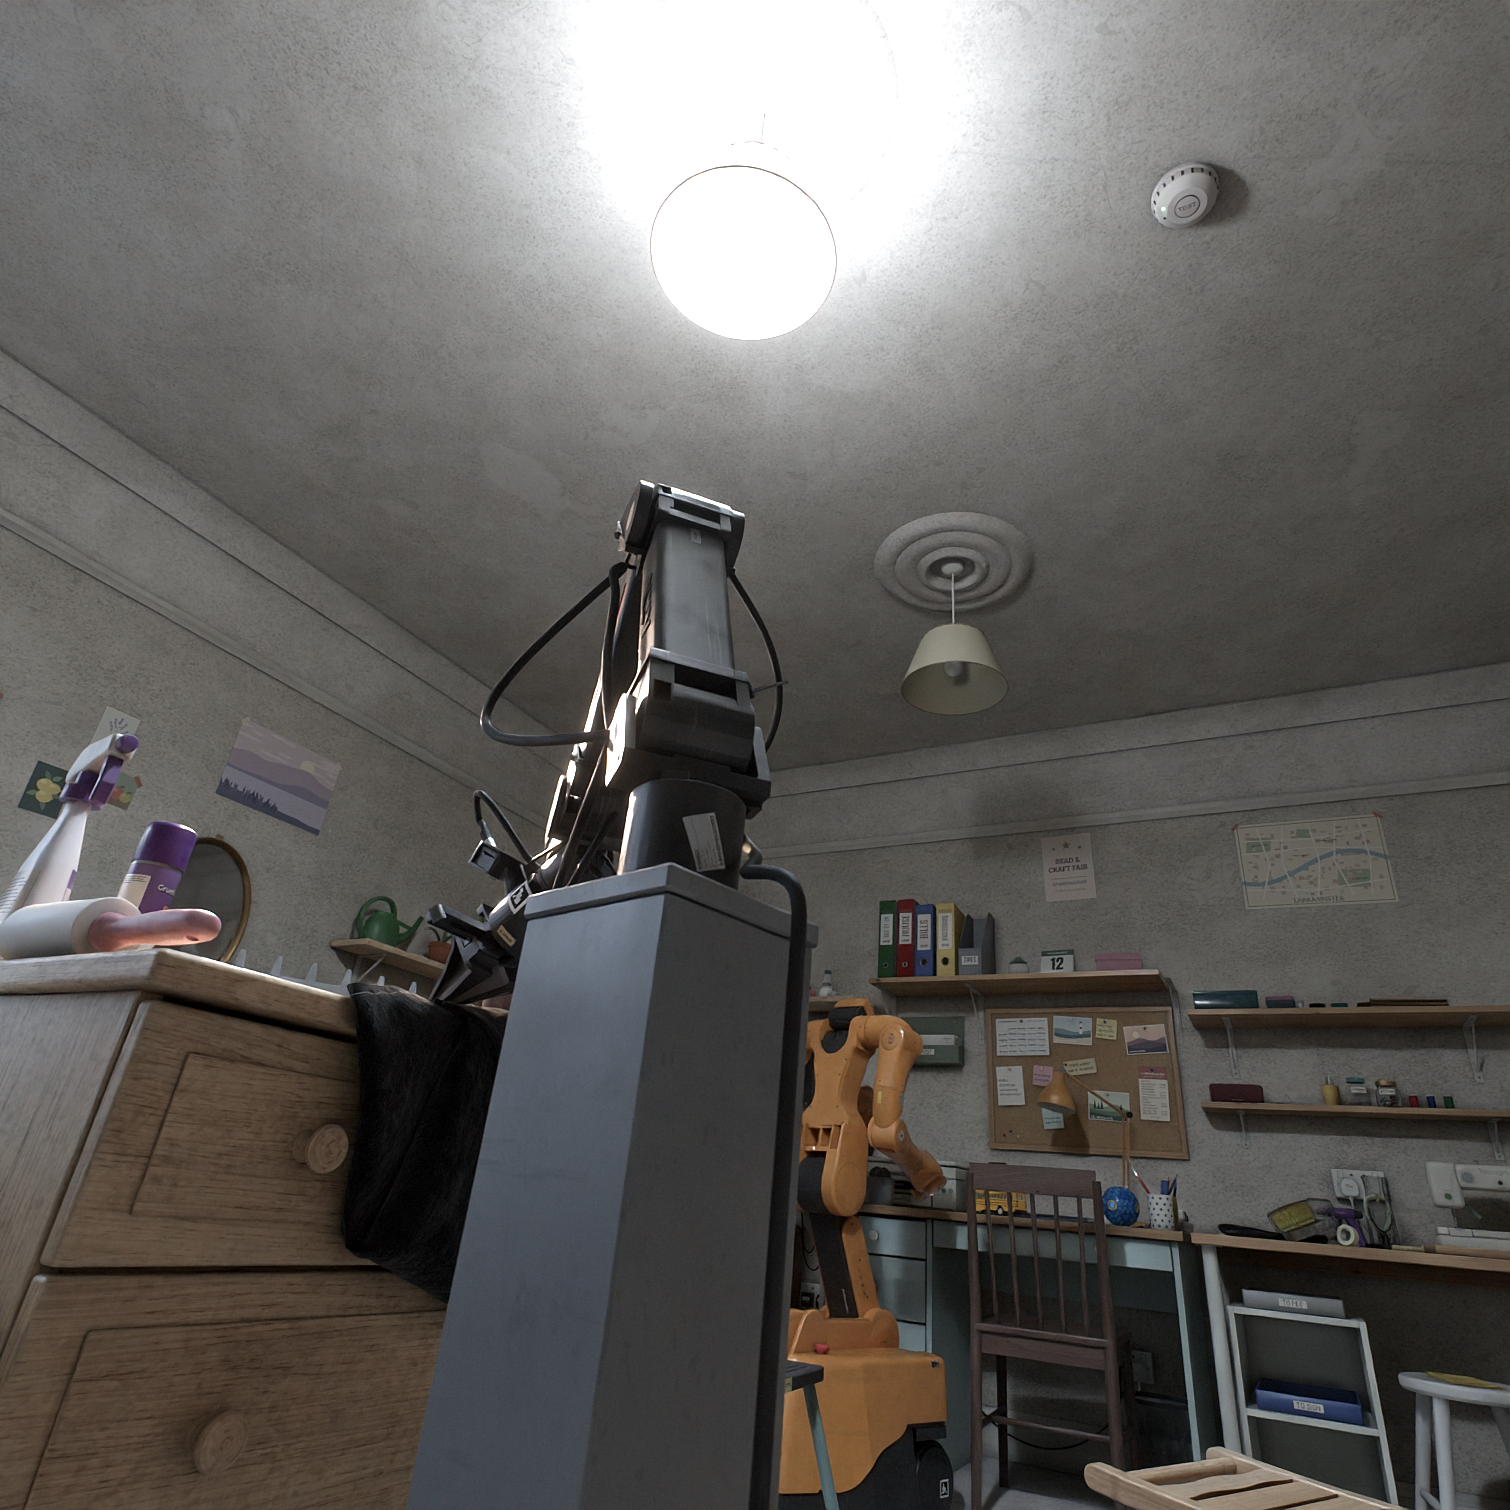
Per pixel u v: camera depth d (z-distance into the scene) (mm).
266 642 3386
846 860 4464
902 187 2028
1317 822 3552
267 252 2309
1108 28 1729
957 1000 3904
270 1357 619
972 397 2525
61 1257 527
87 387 2775
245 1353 605
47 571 2777
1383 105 1805
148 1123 577
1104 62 1780
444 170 2082
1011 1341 2603
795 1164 400
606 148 2007
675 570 611
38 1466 503
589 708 4347
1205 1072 3357
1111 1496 1065
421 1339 724
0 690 2625
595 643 3826
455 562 3405
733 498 2968
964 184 2011
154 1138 579
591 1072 368
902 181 2016
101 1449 527
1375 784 3509
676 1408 324
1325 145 1878
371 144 2044
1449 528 2817
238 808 3198
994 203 2042
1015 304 2261
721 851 441
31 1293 519
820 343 2410
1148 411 2517
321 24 1837
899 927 3897
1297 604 3207
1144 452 2649
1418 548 2906
